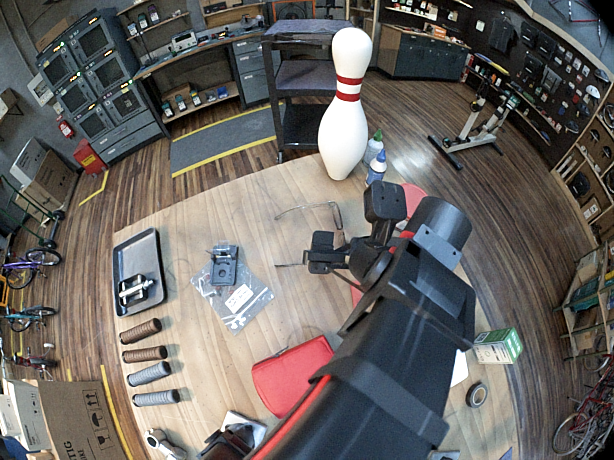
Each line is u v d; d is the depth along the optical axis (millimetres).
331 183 562
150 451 271
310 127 1686
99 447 588
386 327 77
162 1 1044
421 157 1733
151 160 2008
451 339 77
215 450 168
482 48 1856
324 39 823
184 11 1265
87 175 2138
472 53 2133
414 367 65
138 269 488
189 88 1966
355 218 510
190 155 1944
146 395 323
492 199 1482
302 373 312
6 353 897
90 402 795
